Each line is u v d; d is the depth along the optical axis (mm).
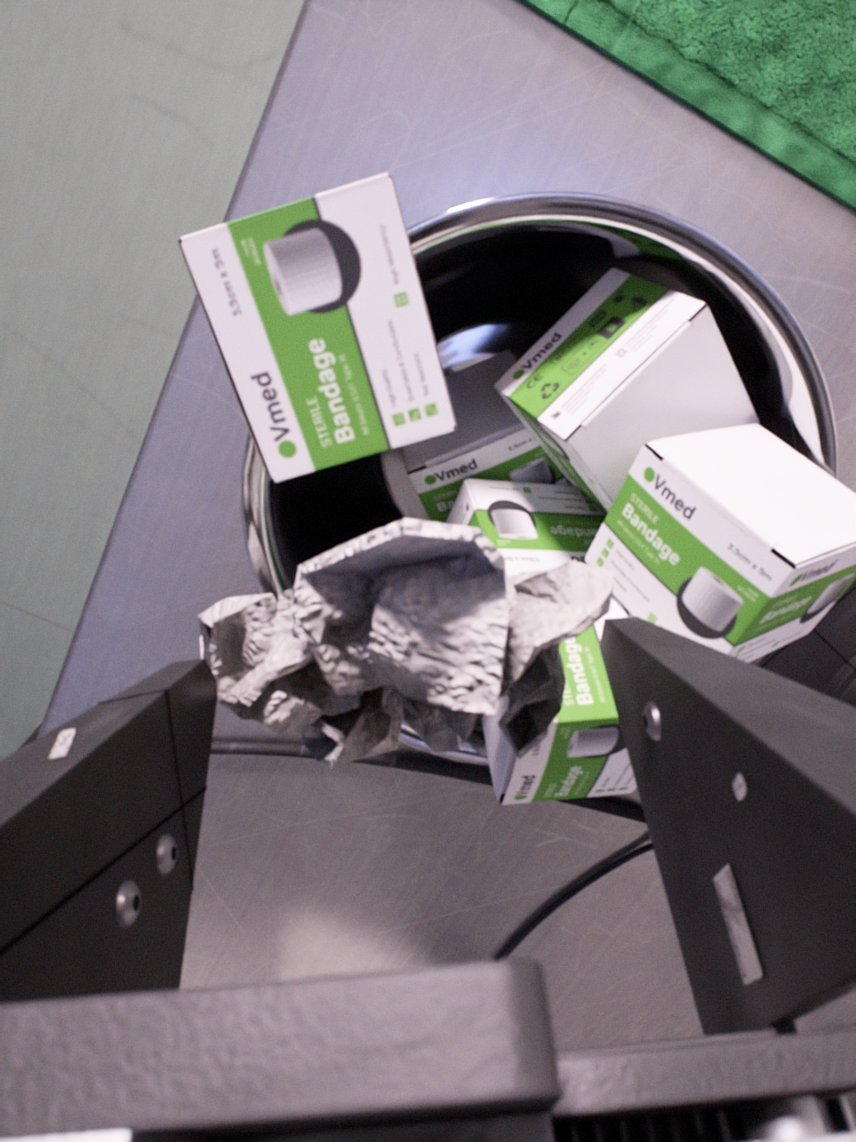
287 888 390
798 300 279
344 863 384
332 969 413
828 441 198
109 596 327
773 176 263
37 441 1156
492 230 183
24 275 1064
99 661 340
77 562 1232
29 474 1176
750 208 267
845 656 325
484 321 281
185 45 957
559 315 275
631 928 400
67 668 341
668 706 107
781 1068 59
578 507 243
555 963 410
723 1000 96
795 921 72
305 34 248
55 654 1298
